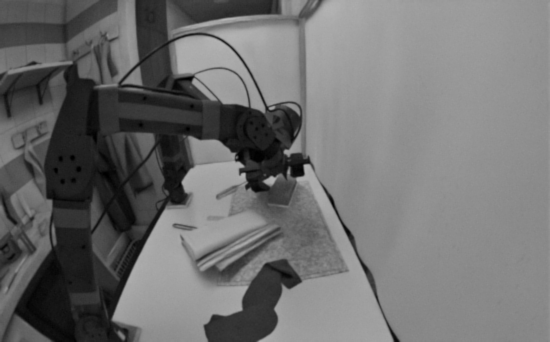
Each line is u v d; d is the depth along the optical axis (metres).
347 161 0.480
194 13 2.433
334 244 0.474
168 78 0.401
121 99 0.147
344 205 0.527
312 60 0.655
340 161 0.540
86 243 0.155
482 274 0.117
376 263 0.369
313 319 0.315
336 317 0.313
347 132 0.459
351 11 0.293
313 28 0.565
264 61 0.746
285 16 0.625
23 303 0.250
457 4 0.086
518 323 0.056
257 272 0.414
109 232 1.104
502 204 0.099
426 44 0.157
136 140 0.957
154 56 1.173
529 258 0.065
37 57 0.327
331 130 0.577
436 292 0.180
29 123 0.407
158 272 0.405
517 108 0.070
